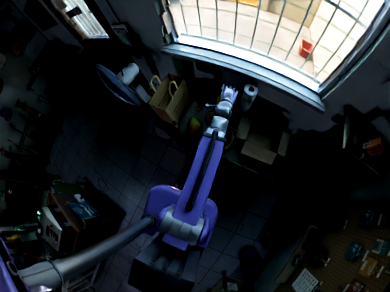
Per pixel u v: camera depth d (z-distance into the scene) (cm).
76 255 17.6
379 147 24.9
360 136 39.0
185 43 79.6
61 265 12.3
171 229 40.0
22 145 157.5
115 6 60.4
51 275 8.4
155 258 36.7
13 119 134.0
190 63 92.3
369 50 17.5
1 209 96.6
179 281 29.4
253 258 116.5
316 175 114.2
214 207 56.7
